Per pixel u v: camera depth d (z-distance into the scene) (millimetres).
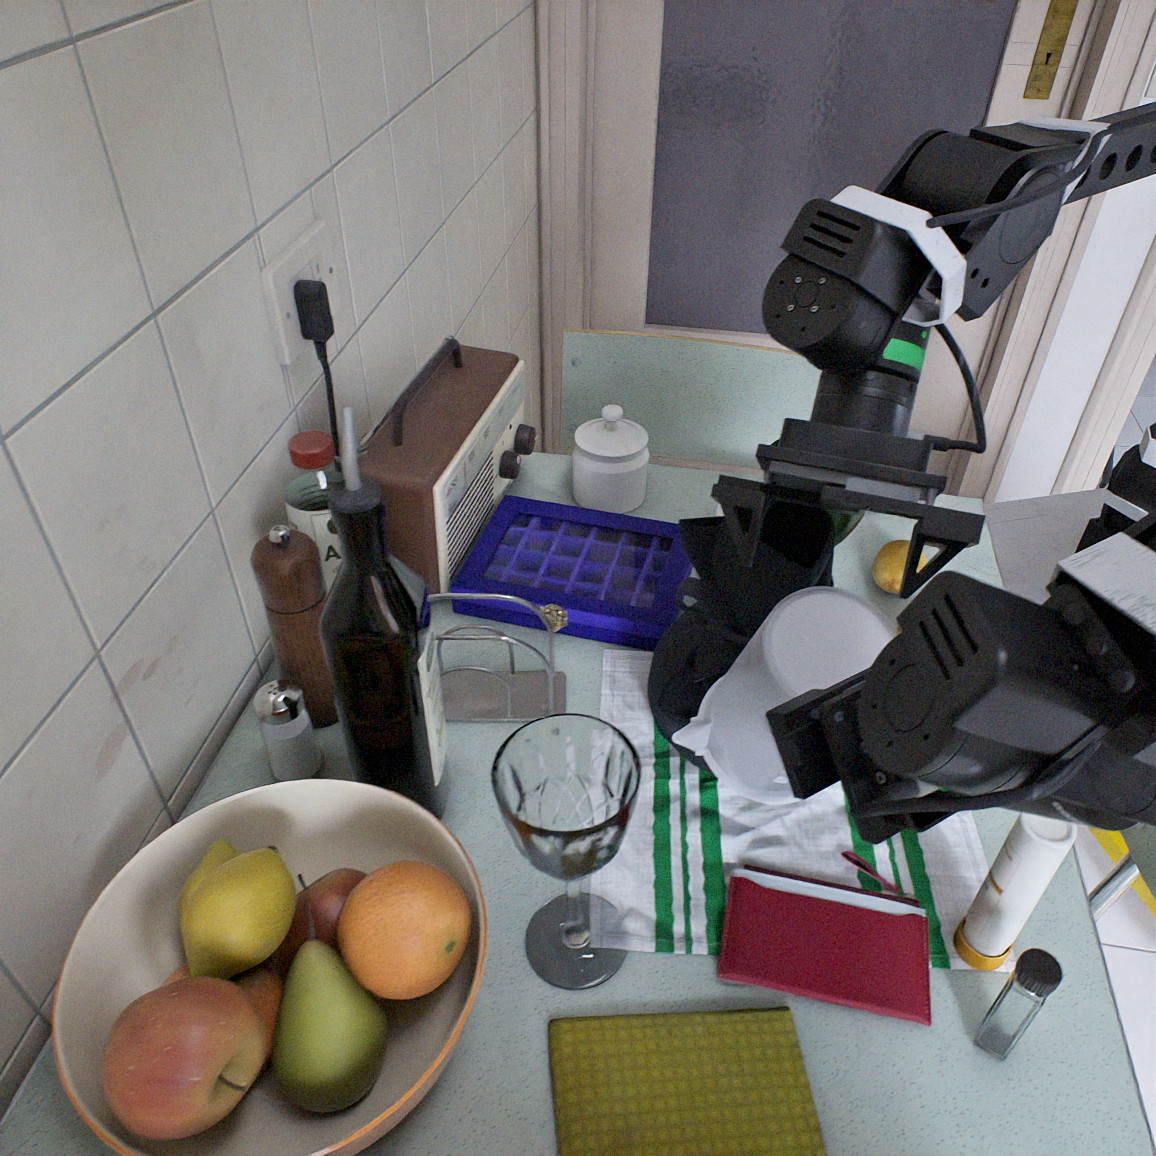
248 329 712
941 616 337
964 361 563
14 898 529
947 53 1514
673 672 706
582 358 1175
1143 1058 1299
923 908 637
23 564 505
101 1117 462
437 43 1052
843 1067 558
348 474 515
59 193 498
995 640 313
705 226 1752
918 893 646
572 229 1693
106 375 554
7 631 499
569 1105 533
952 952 613
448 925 510
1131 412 2663
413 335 1090
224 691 743
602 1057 552
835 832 683
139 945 565
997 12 1469
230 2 636
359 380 943
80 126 508
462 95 1165
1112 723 324
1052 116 1531
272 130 712
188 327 632
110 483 570
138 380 585
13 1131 525
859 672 465
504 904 636
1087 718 323
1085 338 1678
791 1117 528
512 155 1448
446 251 1177
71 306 518
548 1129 530
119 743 611
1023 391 1738
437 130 1087
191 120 608
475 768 723
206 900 502
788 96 1592
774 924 617
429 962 501
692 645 696
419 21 989
